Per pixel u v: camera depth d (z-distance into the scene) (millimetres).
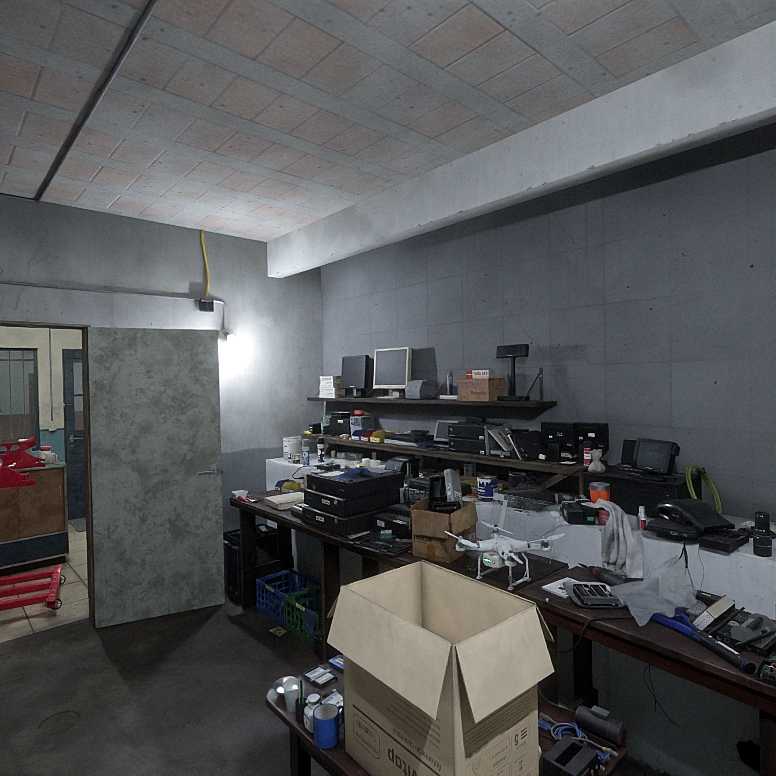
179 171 2934
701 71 1949
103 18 1699
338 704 1752
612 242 2774
